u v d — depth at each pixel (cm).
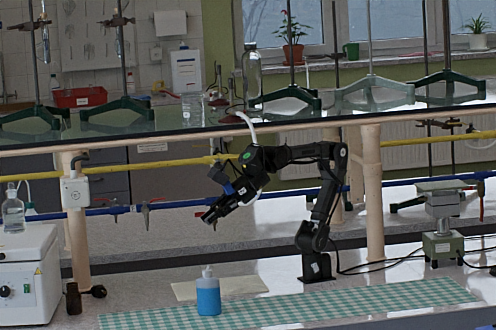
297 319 383.2
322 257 422.0
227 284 423.2
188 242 482.6
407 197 534.6
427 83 478.5
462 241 426.8
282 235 484.6
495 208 505.9
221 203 397.3
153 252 474.3
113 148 864.5
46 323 393.4
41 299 387.0
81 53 909.9
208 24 924.6
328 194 423.2
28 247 385.9
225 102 474.5
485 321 384.8
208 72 930.2
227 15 925.9
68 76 913.0
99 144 420.5
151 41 919.2
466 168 976.0
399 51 975.0
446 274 420.1
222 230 497.9
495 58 966.0
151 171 871.8
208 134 426.3
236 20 947.6
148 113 446.3
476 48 964.4
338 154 421.6
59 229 515.3
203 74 929.5
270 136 945.8
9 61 904.0
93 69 915.2
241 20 948.2
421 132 951.9
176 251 475.7
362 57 968.8
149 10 915.3
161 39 920.2
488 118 959.3
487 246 450.9
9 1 897.1
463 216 496.3
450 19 975.6
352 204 516.9
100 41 910.8
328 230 421.0
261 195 462.9
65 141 418.7
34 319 388.1
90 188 866.1
